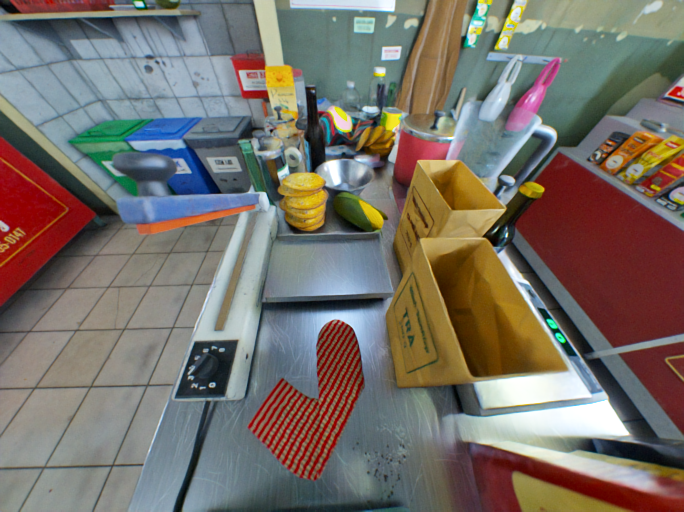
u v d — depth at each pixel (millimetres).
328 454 220
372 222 419
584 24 940
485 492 192
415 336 201
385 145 656
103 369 987
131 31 1236
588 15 914
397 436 238
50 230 1289
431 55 996
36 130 1170
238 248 355
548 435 238
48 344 1050
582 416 250
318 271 359
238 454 224
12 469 749
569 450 229
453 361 133
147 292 1270
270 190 495
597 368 1040
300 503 201
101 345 1059
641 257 850
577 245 1096
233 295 295
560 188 1171
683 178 766
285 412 247
